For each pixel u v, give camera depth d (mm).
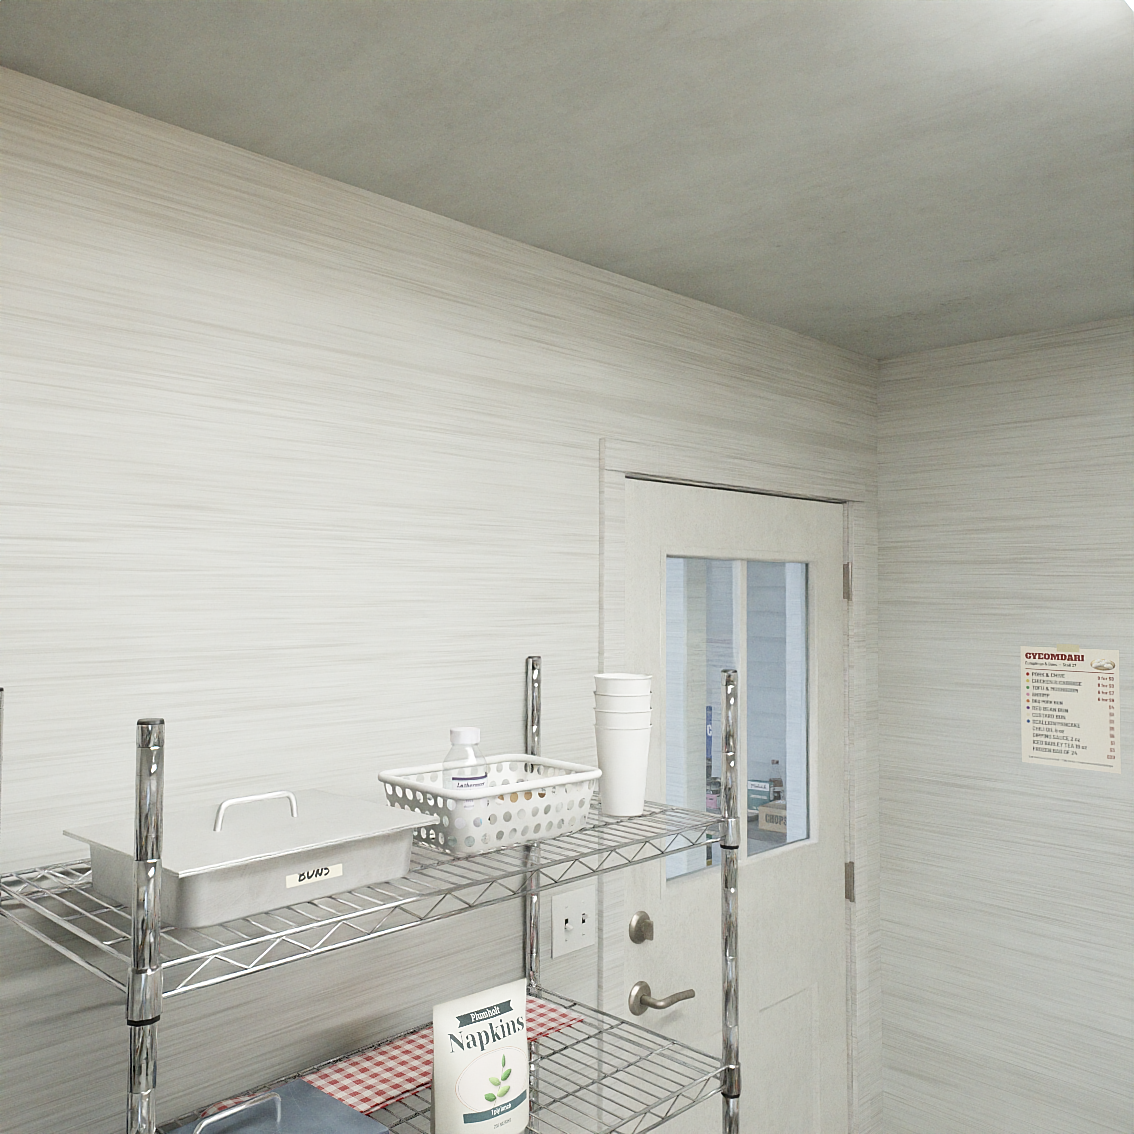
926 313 2373
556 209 1733
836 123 1418
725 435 2332
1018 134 1456
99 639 1353
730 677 1562
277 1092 1279
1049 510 2507
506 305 1866
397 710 1684
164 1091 1408
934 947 2685
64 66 1283
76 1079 1329
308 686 1569
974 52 1237
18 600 1286
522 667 1881
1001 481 2588
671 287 2171
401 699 1690
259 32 1198
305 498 1570
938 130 1441
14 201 1292
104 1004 1354
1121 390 2404
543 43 1215
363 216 1652
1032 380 2542
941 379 2701
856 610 2699
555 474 1948
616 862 2028
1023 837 2535
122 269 1382
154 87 1331
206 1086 1450
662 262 2008
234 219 1496
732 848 1554
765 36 1199
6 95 1289
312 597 1576
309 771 1568
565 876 1951
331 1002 1591
